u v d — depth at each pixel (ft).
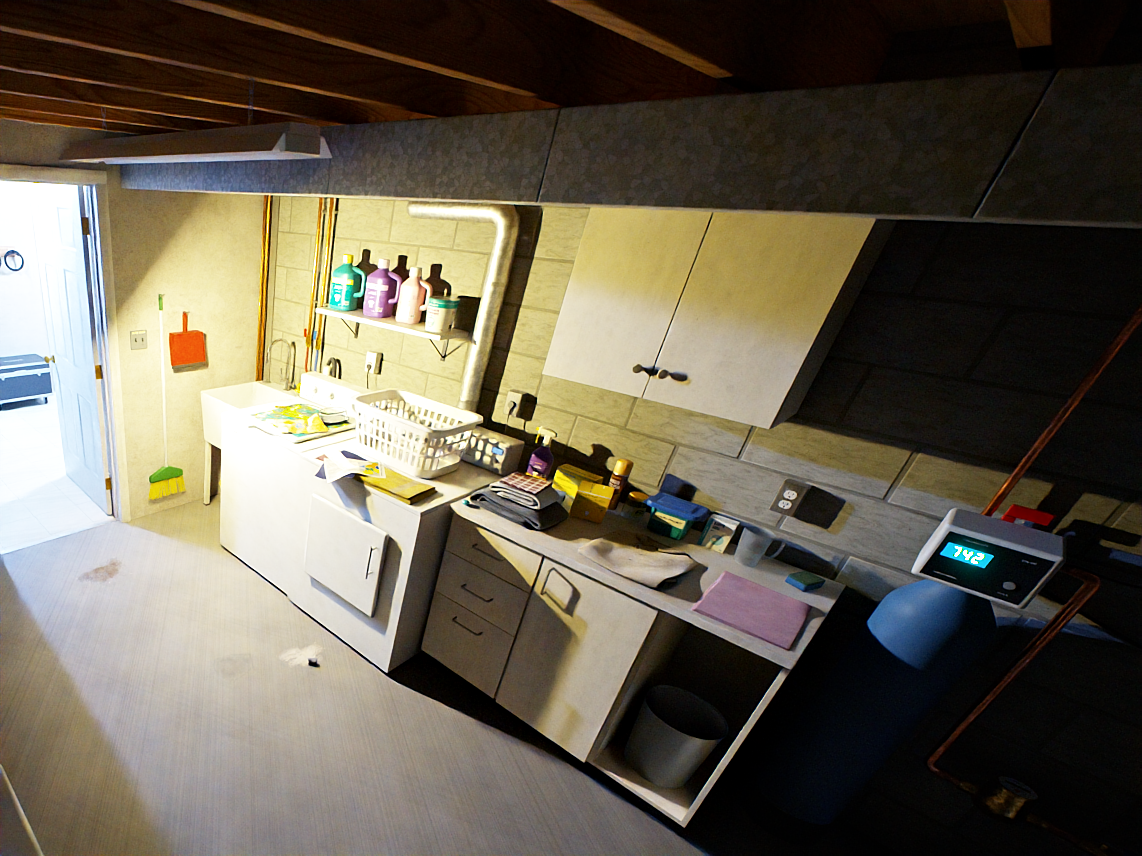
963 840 6.438
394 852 6.679
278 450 9.853
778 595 6.269
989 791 5.875
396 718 8.431
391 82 5.282
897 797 6.786
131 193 10.279
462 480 8.656
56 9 3.541
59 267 11.741
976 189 3.084
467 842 6.823
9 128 8.778
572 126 4.453
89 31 3.692
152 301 11.371
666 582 6.481
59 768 7.456
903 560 6.208
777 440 6.755
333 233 11.055
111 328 11.037
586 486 7.763
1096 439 5.066
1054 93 2.831
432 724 8.363
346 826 6.932
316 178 6.532
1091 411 5.047
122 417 11.960
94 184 9.861
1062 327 5.049
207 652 9.481
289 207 11.759
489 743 8.108
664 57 5.485
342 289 10.501
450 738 8.155
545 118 4.582
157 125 7.952
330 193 6.436
